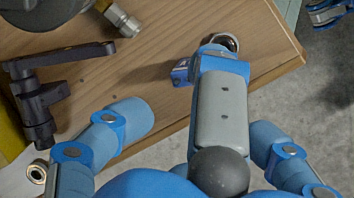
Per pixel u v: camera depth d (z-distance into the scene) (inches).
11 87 25.37
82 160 8.72
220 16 23.00
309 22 57.88
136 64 24.83
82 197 7.95
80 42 25.08
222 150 6.44
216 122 6.86
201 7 23.05
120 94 25.64
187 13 23.30
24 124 26.14
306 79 60.41
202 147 6.63
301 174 9.48
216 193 6.26
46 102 24.84
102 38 24.73
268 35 22.82
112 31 24.47
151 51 24.40
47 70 26.10
